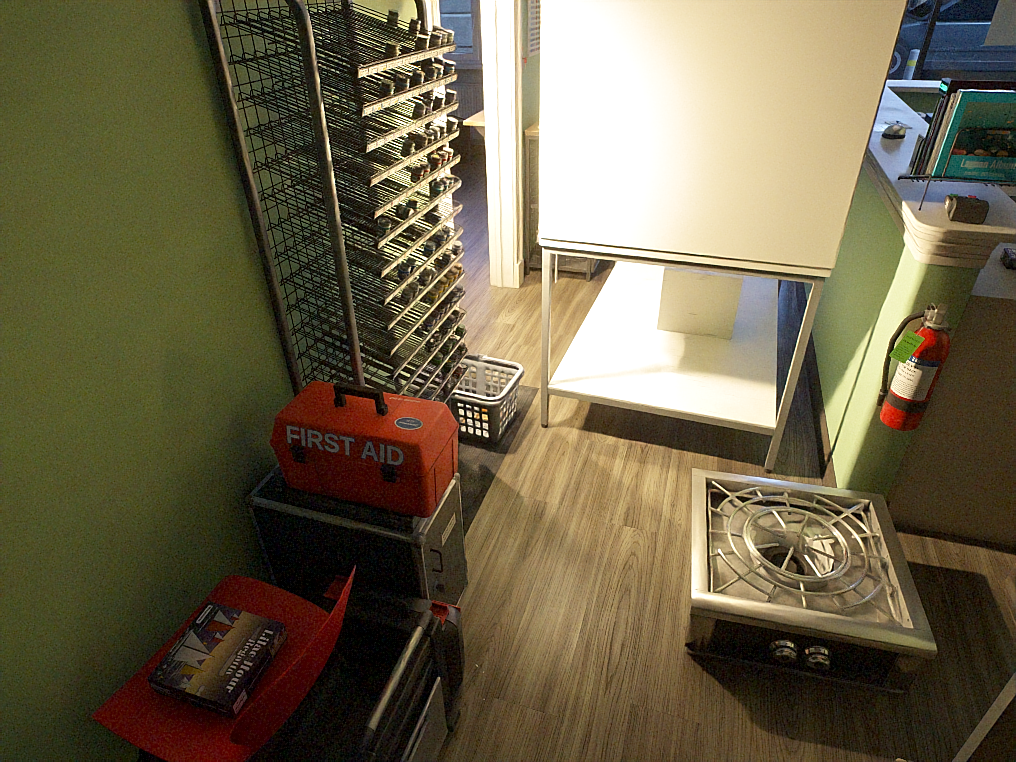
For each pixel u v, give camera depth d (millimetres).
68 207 1180
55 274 1175
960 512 2189
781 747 1648
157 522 1505
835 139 1849
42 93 1104
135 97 1277
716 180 2020
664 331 3074
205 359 1573
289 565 1887
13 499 1165
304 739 1693
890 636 1659
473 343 3479
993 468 2070
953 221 1729
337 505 1702
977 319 1849
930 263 1771
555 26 1952
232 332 1651
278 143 1709
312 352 2015
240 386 1713
